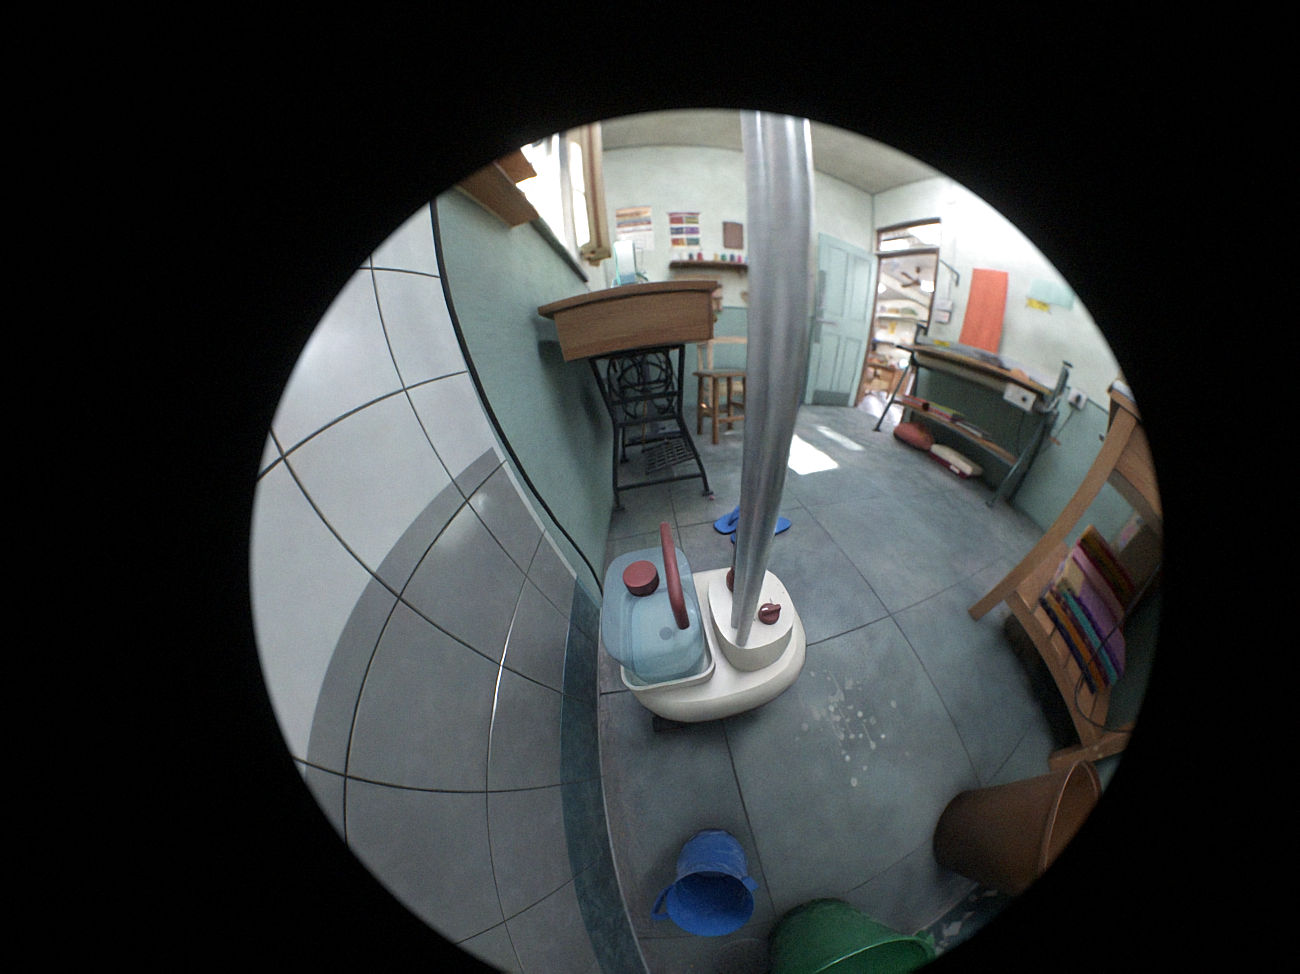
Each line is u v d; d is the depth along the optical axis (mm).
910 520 874
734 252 1199
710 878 225
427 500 150
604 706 465
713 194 676
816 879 203
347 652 53
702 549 793
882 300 3747
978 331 688
